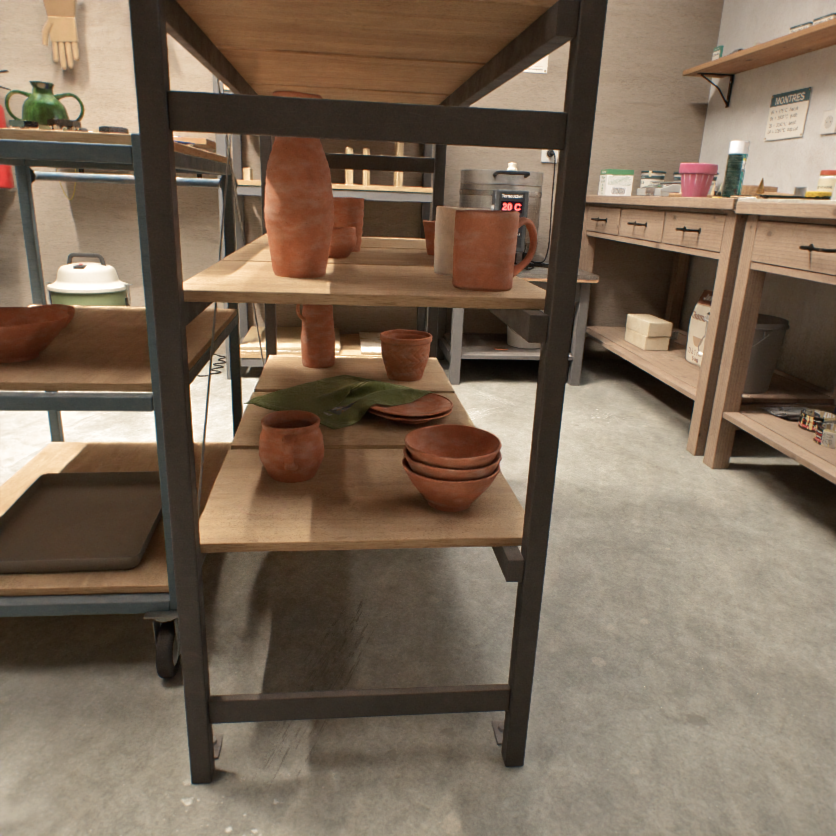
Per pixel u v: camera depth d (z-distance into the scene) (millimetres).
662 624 1435
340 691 1004
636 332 3187
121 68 3125
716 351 2289
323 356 1850
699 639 1391
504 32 897
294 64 1191
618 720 1165
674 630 1417
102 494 1526
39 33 3049
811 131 2682
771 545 1790
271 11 838
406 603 1472
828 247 1746
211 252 3414
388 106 756
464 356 3149
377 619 1413
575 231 812
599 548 1738
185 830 935
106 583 1195
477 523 1017
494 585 1553
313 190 938
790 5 2811
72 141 967
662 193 3022
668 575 1625
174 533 879
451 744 1099
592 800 1007
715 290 2271
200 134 3243
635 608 1488
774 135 2901
